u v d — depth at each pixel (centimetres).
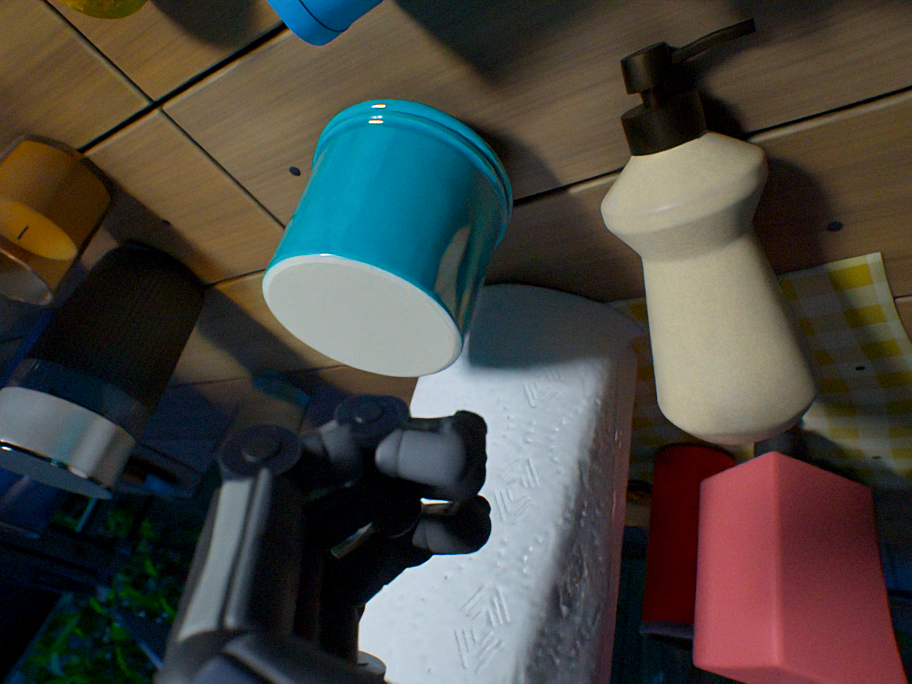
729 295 25.7
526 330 37.7
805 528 36.9
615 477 37.4
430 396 38.2
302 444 10.9
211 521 10.1
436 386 38.3
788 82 24.9
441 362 28.4
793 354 26.7
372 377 58.1
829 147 26.8
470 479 14.4
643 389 47.7
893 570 275.6
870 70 23.8
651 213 24.3
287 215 40.2
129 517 539.7
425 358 28.4
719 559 40.0
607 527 34.9
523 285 39.8
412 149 26.3
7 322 50.4
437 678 27.8
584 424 35.3
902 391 39.9
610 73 26.5
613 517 36.4
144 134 37.1
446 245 25.4
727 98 26.1
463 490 14.4
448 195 26.1
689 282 26.0
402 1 26.0
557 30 25.4
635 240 25.8
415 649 28.8
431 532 15.3
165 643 358.7
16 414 39.5
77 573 293.6
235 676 7.1
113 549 303.5
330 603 14.5
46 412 39.9
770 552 35.9
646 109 24.8
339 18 21.0
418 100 30.0
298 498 10.3
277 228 41.7
